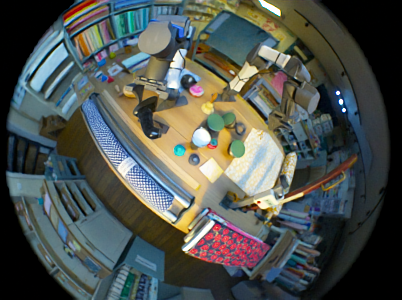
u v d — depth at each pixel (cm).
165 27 6.8
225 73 162.8
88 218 50.7
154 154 48.4
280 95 114.2
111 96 46.3
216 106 62.7
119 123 45.9
